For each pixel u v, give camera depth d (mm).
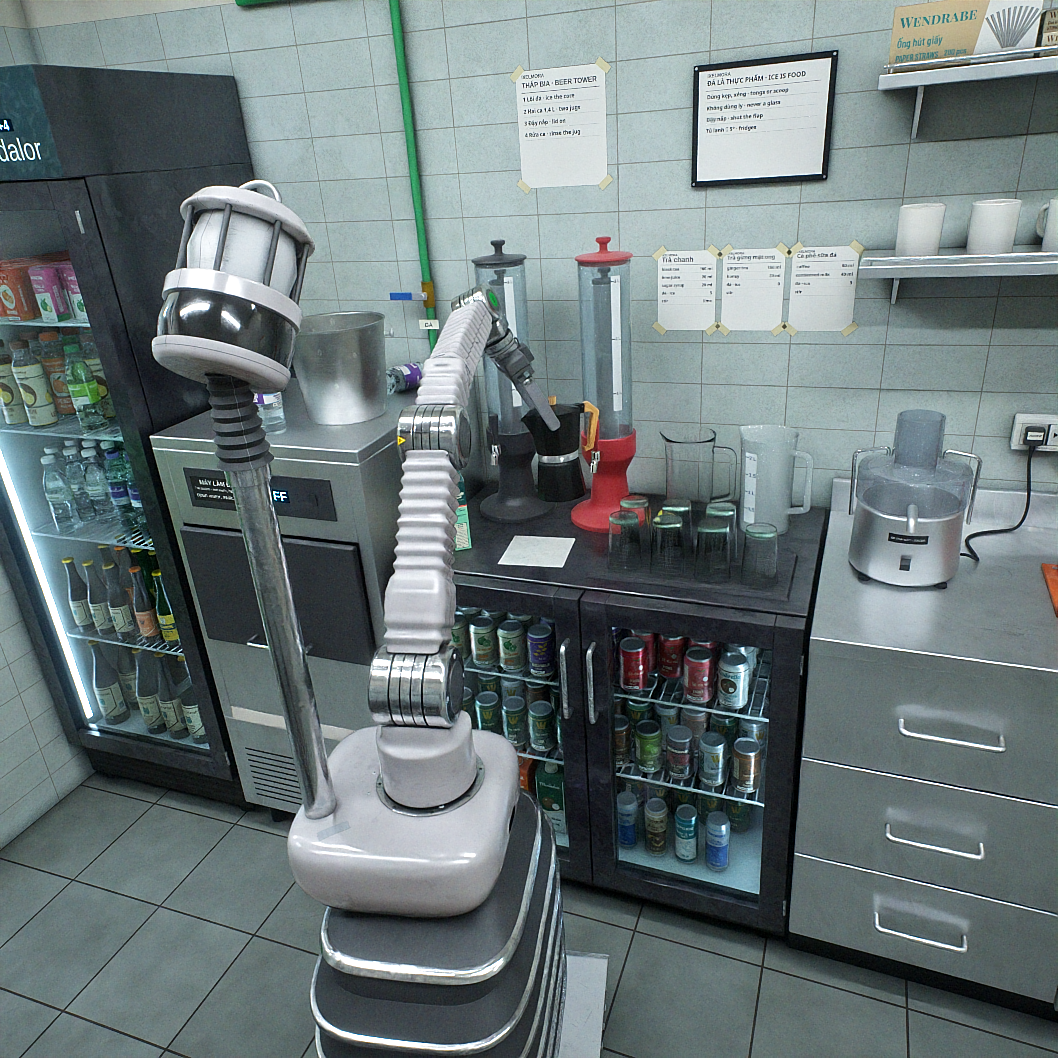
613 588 1801
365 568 1925
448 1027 1258
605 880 2094
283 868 2353
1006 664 1473
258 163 2270
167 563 2151
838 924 1854
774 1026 1860
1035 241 1723
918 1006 1884
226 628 2146
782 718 1719
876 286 1856
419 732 1292
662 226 1964
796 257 1888
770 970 1979
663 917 2124
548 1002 1477
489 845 1276
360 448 1815
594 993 1781
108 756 2688
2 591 2423
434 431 1347
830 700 1635
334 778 1413
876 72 1702
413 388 2228
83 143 1799
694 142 1858
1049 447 1836
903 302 1851
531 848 1463
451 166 2085
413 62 2017
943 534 1666
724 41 1773
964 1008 1875
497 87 1971
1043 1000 1744
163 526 2100
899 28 1501
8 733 2486
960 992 1899
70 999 2046
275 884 2305
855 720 1634
